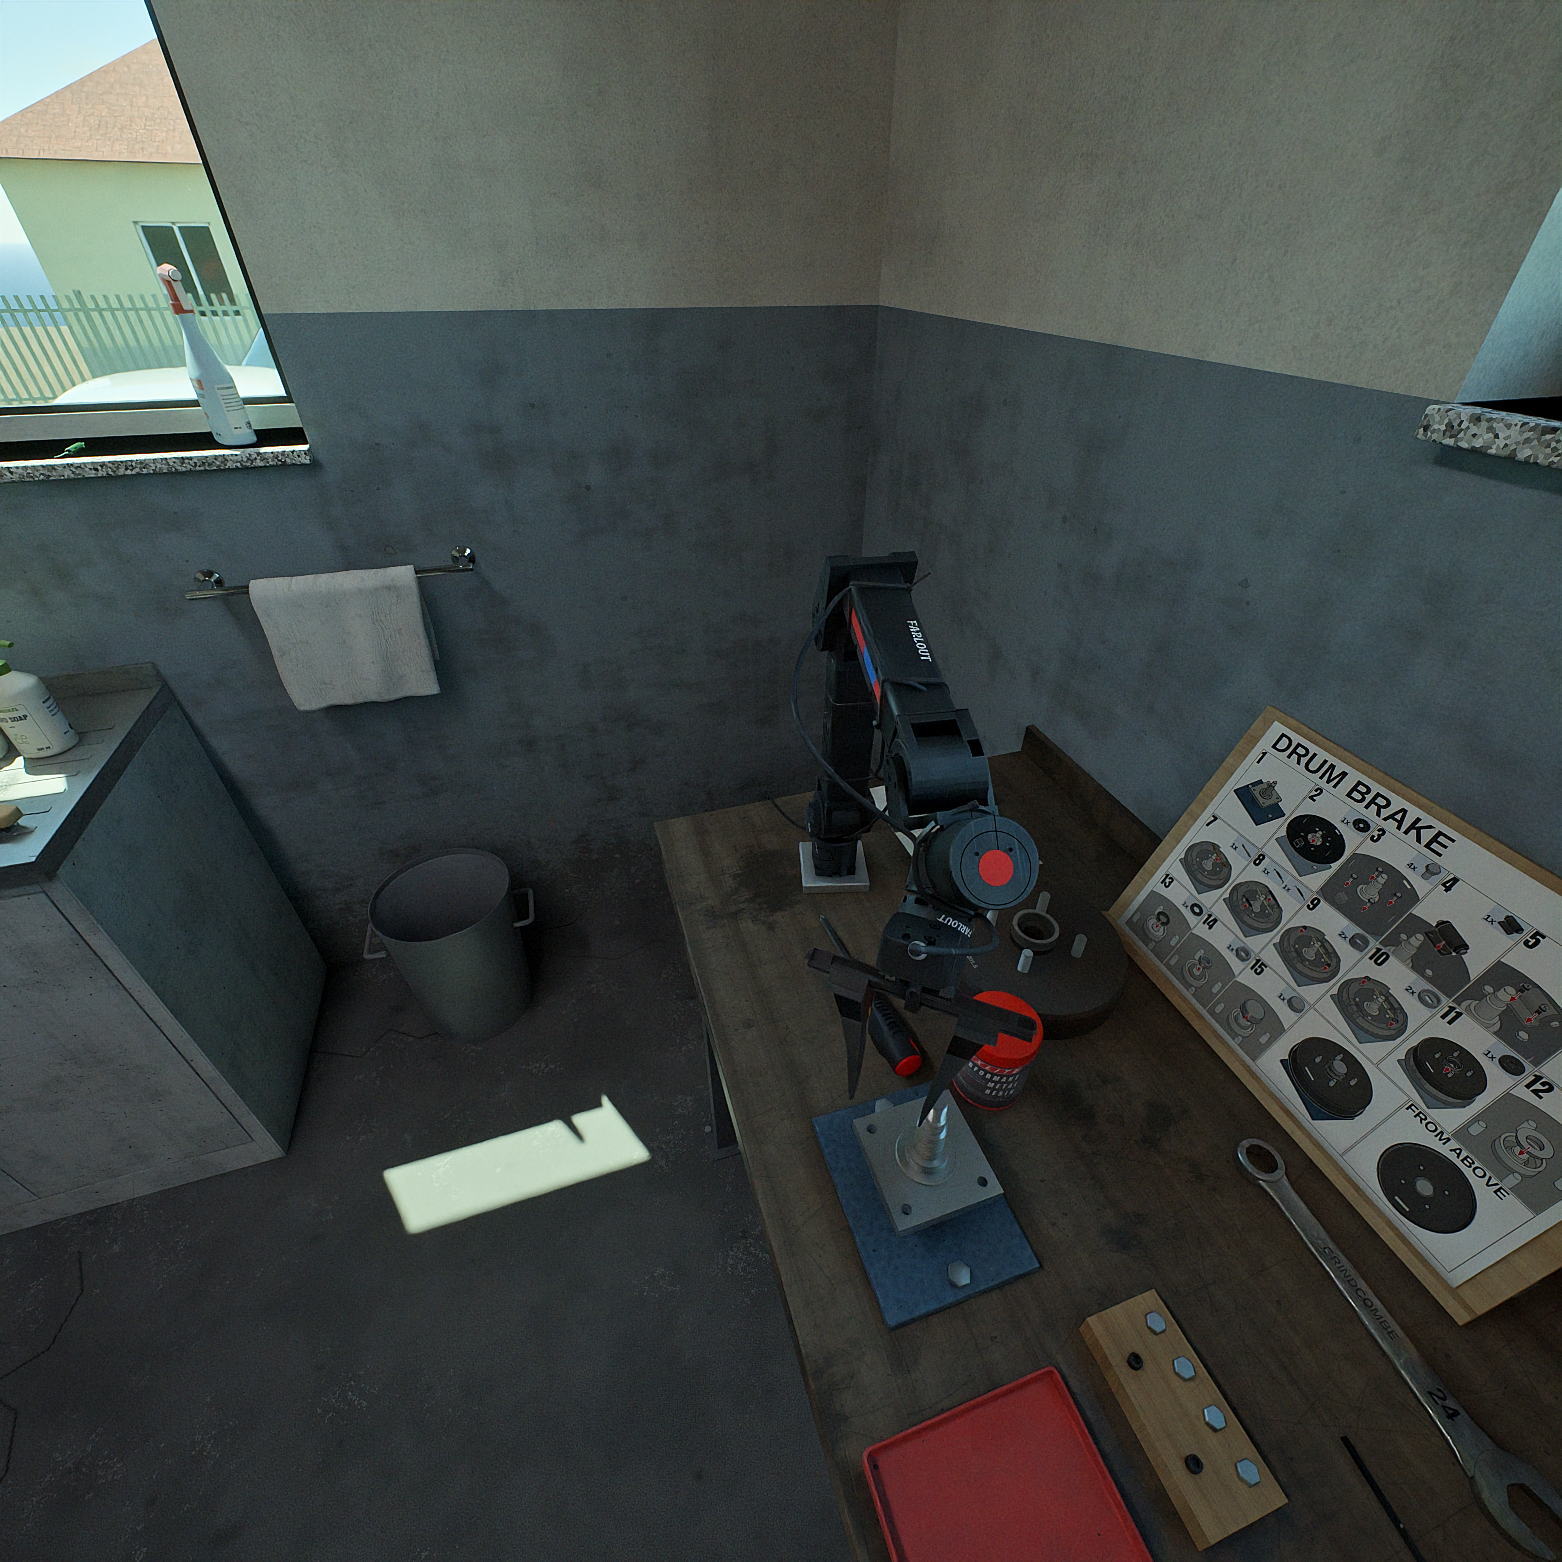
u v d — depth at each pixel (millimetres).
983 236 1121
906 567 683
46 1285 1376
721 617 1753
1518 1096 579
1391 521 653
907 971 454
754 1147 699
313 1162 1562
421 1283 1383
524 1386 1260
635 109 1190
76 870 1113
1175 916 851
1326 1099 694
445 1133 1615
